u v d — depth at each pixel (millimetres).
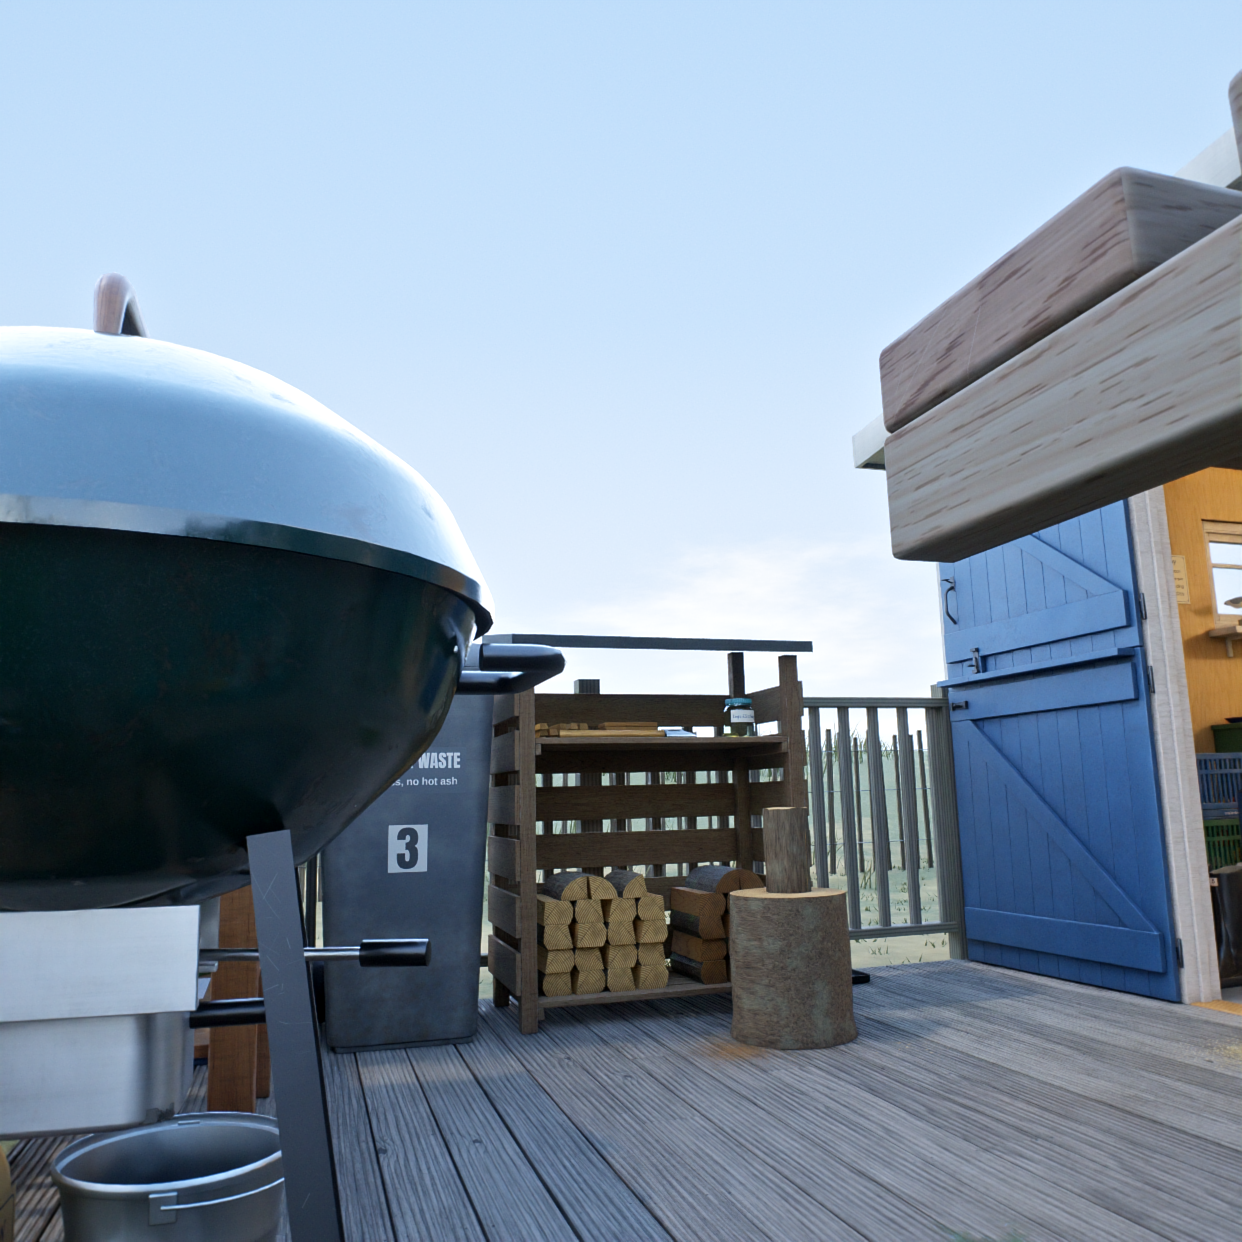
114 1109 549
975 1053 2385
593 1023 2822
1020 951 3416
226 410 495
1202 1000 2824
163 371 506
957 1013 2817
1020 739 3462
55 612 435
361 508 522
